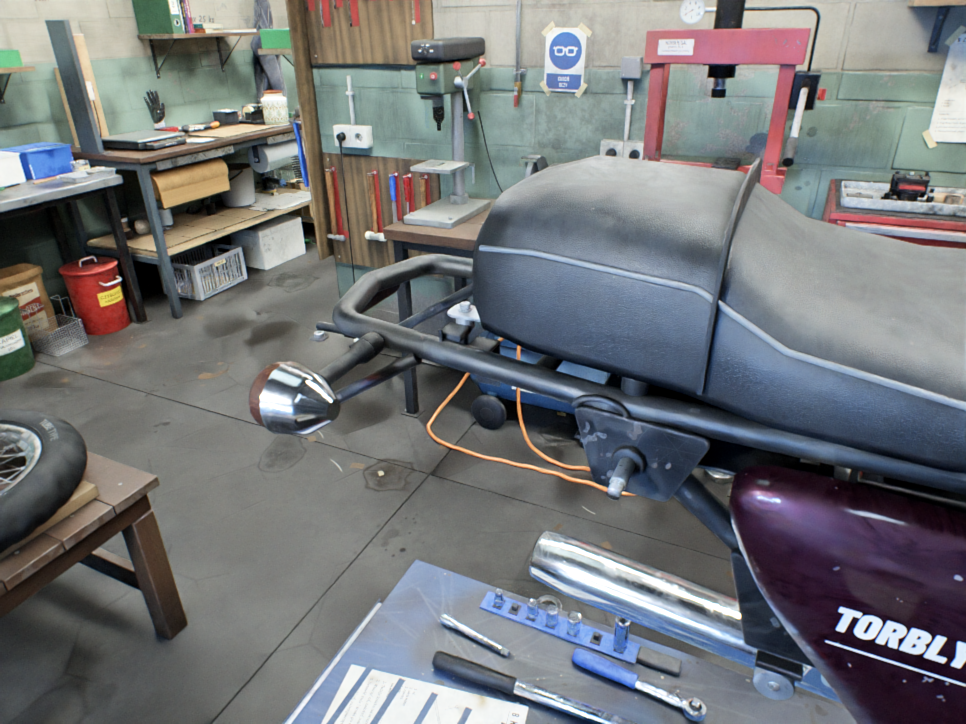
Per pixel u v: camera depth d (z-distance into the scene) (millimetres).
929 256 507
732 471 478
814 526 394
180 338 3476
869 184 1990
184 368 3172
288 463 2474
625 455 469
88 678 1673
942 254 510
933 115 2006
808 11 2036
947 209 1751
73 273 3362
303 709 1026
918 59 1970
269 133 4053
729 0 1851
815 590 408
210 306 3862
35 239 3607
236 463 2480
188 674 1679
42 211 3614
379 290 667
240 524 2178
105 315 3496
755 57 1865
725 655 876
